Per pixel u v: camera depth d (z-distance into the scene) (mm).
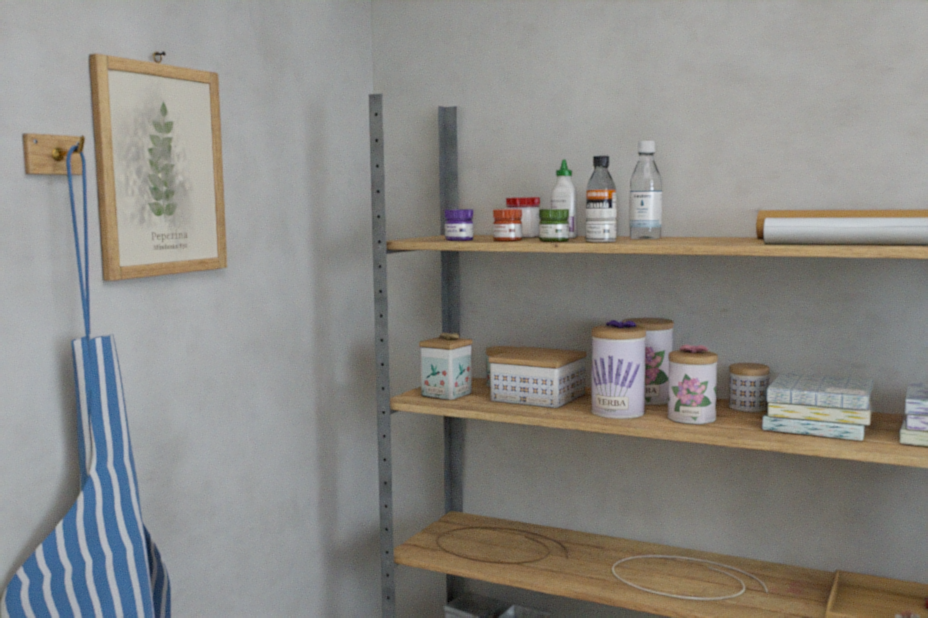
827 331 1811
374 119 1826
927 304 1726
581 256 2020
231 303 1794
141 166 1555
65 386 1458
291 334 1967
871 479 1808
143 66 1542
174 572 1691
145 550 1484
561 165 1888
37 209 1397
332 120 2063
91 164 1482
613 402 1737
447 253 2149
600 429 1701
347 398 2169
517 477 2157
